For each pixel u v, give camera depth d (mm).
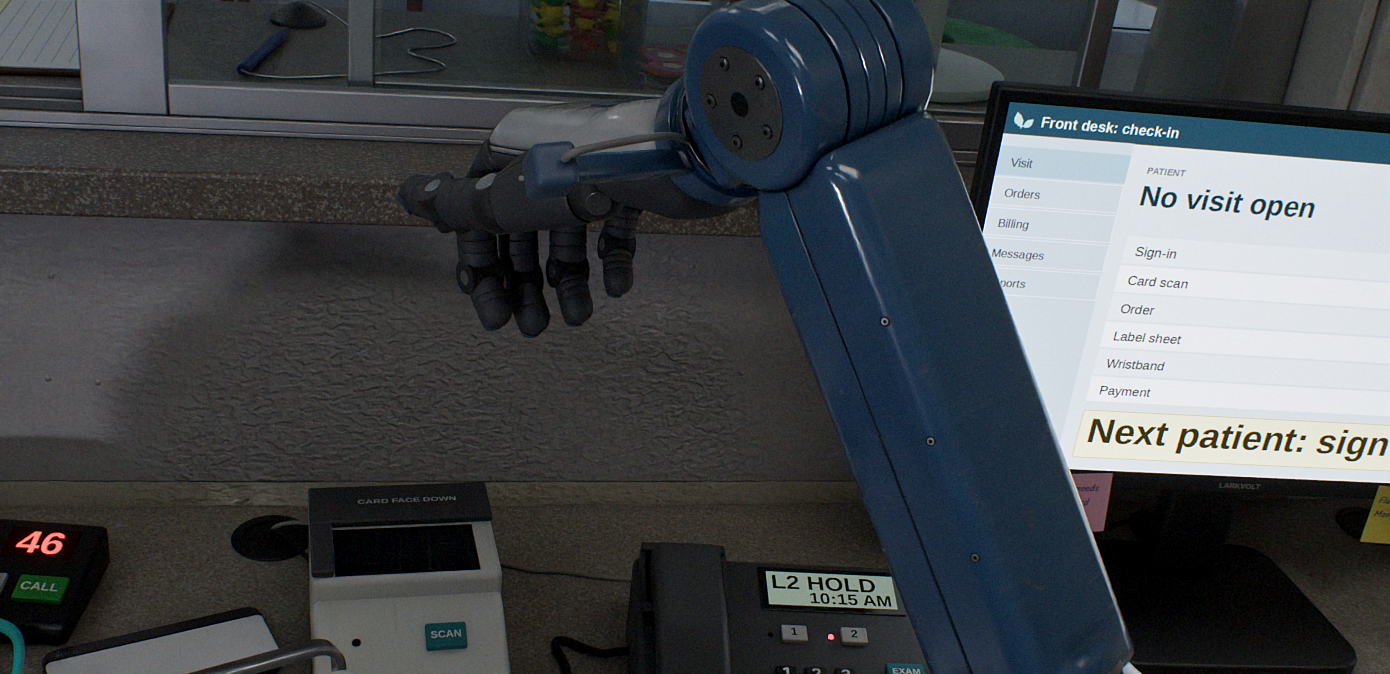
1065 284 1035
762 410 1229
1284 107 995
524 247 854
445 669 942
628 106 699
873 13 601
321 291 1117
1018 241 1017
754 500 1269
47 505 1161
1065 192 1003
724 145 622
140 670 973
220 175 1013
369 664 934
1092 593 639
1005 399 622
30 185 994
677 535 1212
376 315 1133
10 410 1119
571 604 1114
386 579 960
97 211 1010
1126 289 1041
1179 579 1201
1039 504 627
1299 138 999
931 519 623
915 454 614
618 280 849
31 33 1240
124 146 1040
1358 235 1036
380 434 1181
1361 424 1108
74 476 1153
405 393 1168
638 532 1210
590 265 1144
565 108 747
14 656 903
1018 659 619
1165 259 1032
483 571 976
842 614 1032
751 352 1202
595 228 1076
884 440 626
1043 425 633
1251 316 1058
